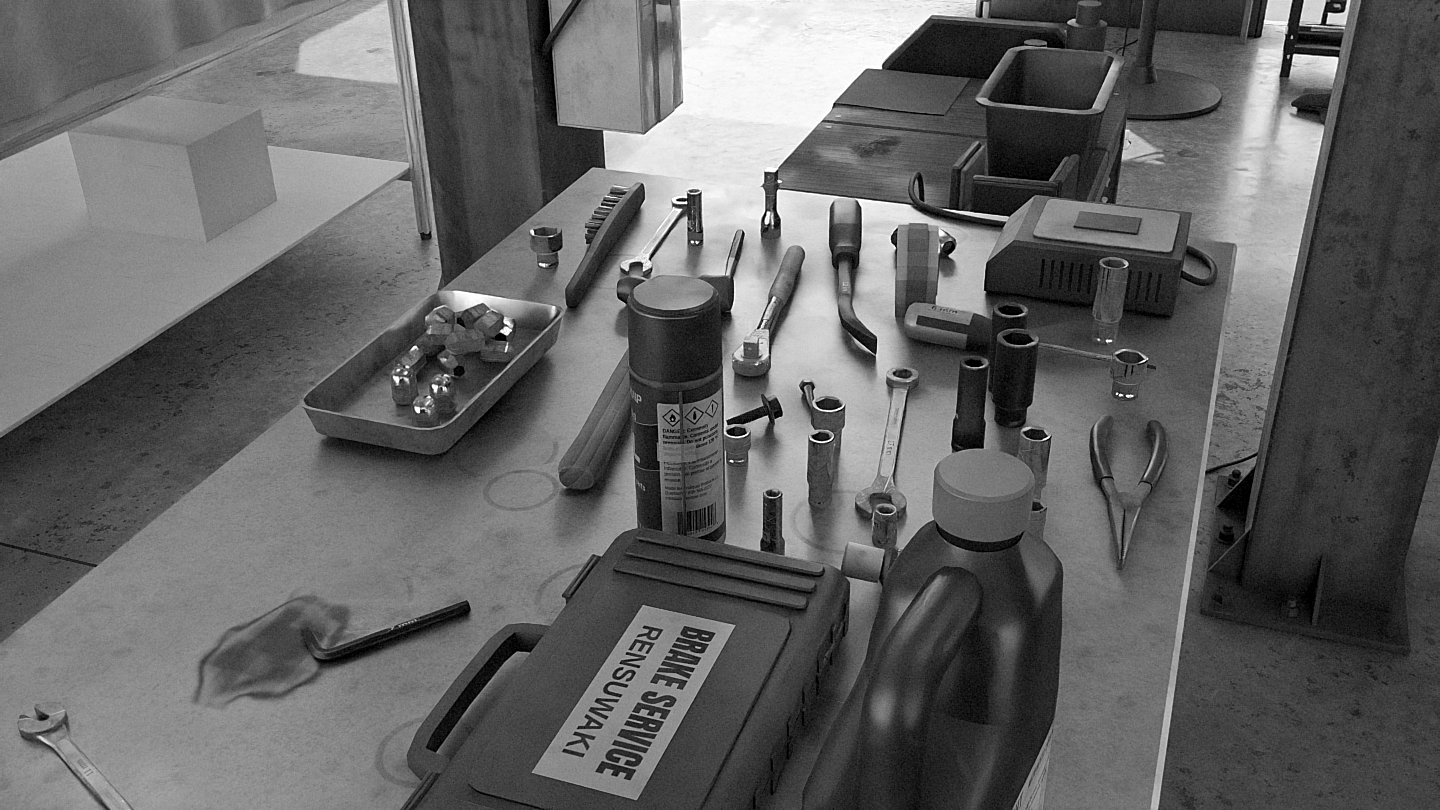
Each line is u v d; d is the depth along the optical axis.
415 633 0.971
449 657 0.949
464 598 1.004
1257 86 5.538
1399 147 2.318
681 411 0.975
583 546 1.056
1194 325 1.352
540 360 1.310
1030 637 0.622
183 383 3.599
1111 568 1.024
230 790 0.848
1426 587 2.811
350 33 6.377
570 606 0.919
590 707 0.830
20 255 3.730
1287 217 4.419
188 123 3.806
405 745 0.878
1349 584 2.718
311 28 6.455
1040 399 1.235
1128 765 0.855
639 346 0.965
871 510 1.081
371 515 1.095
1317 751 2.426
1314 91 5.418
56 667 0.947
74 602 1.007
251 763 0.867
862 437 1.184
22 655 0.958
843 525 1.075
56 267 3.662
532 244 1.469
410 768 0.844
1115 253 1.353
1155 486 1.115
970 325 1.299
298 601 1.004
